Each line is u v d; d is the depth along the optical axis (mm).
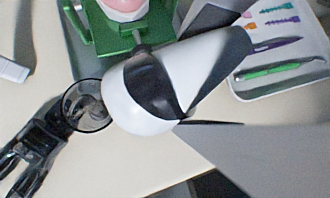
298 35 275
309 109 245
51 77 209
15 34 217
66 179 183
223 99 232
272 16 279
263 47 247
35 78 206
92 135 198
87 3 184
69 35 222
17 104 196
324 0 294
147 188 191
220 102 230
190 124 68
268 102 239
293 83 247
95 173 188
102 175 188
